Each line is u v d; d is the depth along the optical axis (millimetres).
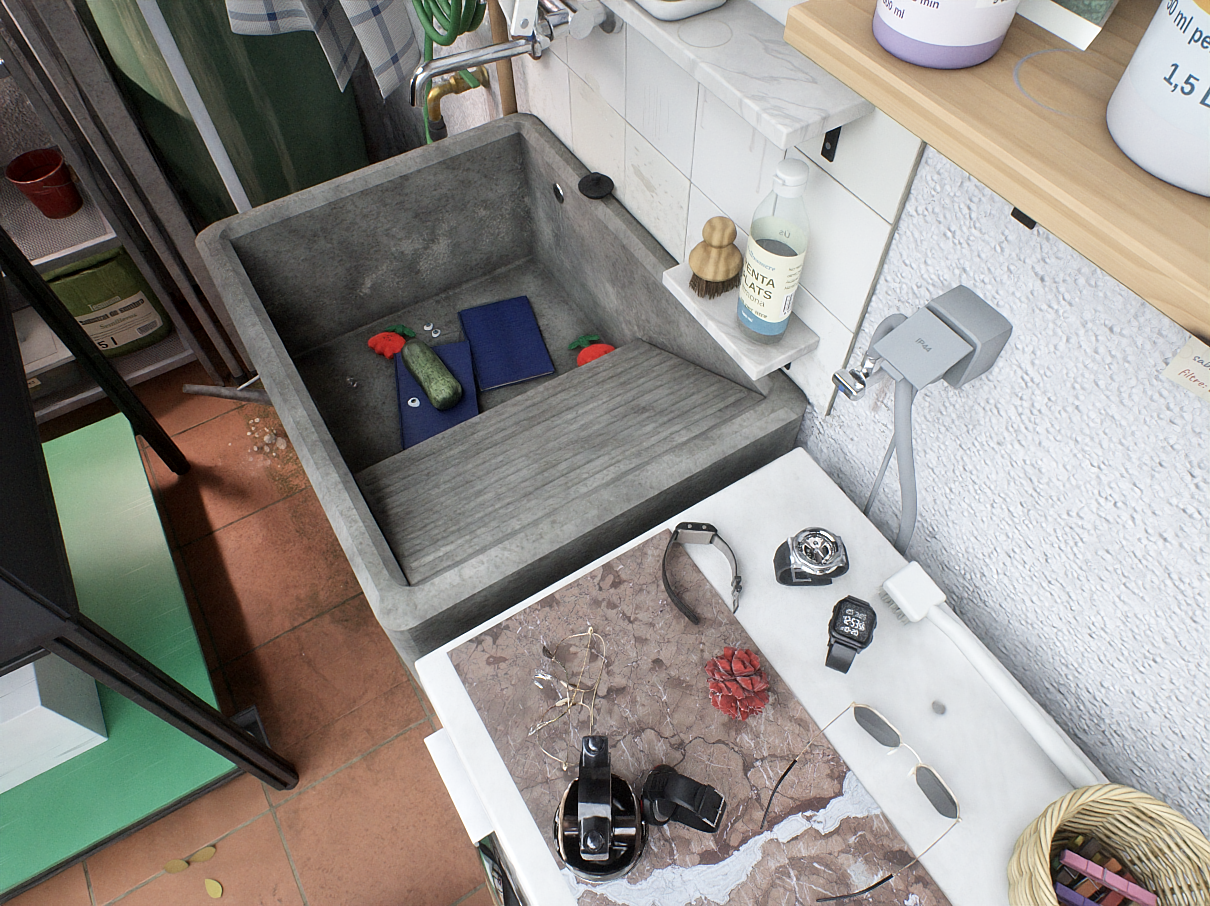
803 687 810
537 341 1425
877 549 895
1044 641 857
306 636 1746
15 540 842
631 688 810
